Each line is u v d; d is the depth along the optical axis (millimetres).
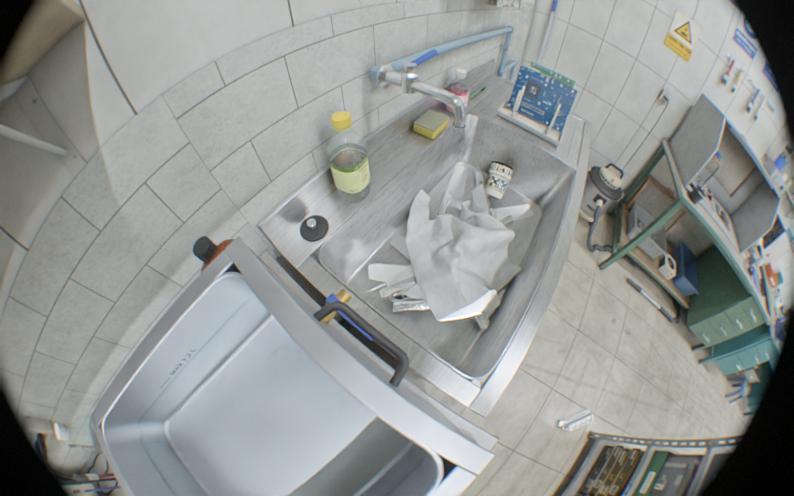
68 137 99
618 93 967
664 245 1009
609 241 1393
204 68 210
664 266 985
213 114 259
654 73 670
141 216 231
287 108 355
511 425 861
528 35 1161
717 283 583
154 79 166
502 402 941
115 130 154
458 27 568
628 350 941
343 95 434
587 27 830
